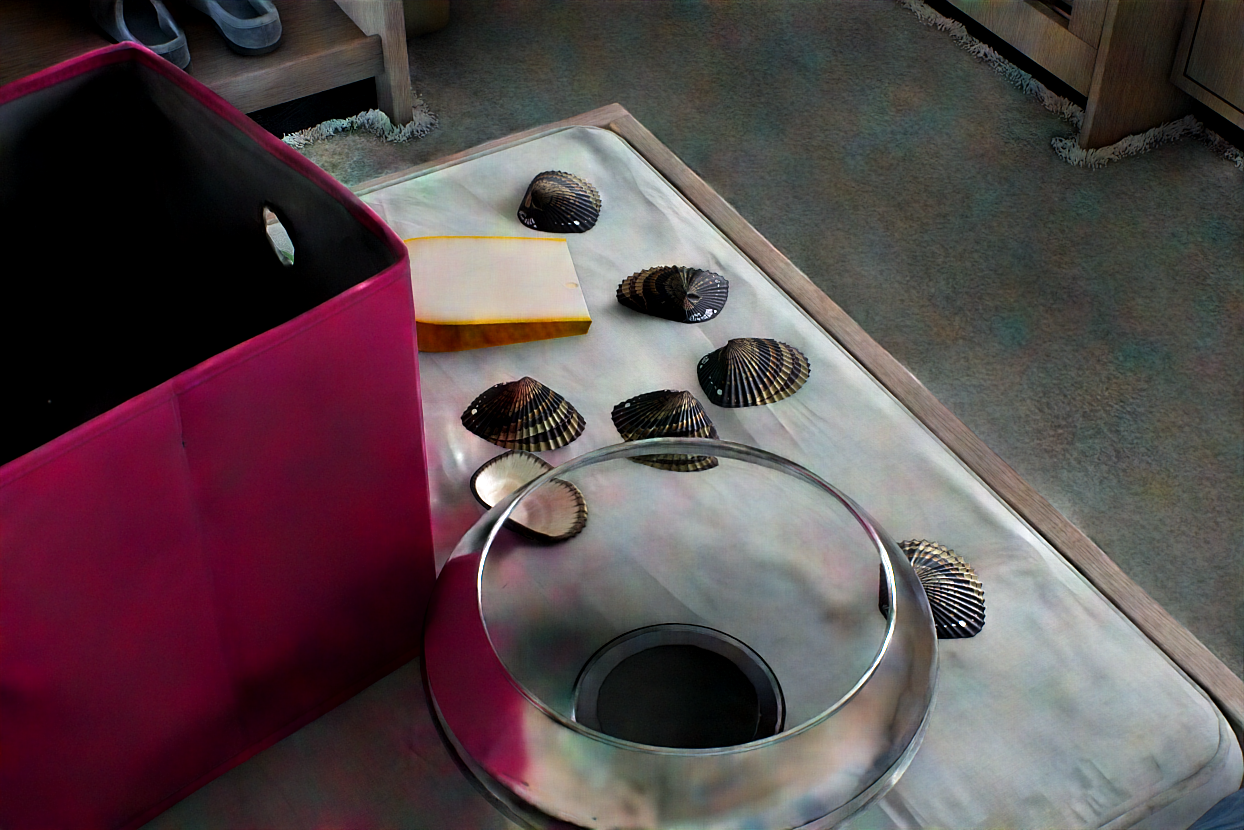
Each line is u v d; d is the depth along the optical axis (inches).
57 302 41.05
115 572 32.09
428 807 37.05
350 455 34.95
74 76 38.49
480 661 34.75
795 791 33.16
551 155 55.08
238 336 42.09
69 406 42.86
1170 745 38.47
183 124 38.75
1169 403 82.42
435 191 53.61
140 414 30.39
